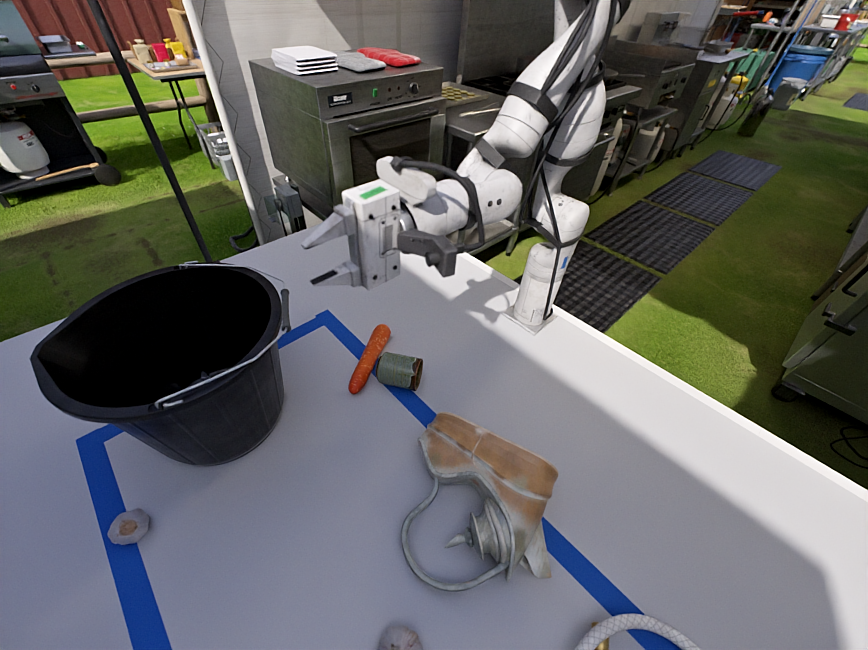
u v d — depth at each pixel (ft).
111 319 2.071
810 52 17.363
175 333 2.396
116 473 2.198
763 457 2.400
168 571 1.859
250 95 5.585
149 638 1.675
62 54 8.415
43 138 9.917
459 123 5.584
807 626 1.781
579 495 2.190
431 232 1.502
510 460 1.999
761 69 19.576
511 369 2.858
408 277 3.649
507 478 1.931
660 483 2.257
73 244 8.087
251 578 1.849
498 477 1.952
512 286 3.614
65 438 2.344
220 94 5.177
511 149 1.694
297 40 5.595
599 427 2.520
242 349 2.634
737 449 2.435
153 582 1.825
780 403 5.653
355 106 4.452
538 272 2.814
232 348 2.627
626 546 2.004
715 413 2.629
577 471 2.295
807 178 12.054
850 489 2.277
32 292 6.928
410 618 1.756
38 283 7.118
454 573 1.891
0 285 7.042
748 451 2.427
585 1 1.600
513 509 1.862
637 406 2.651
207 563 1.888
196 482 2.175
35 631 1.681
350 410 2.554
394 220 1.408
